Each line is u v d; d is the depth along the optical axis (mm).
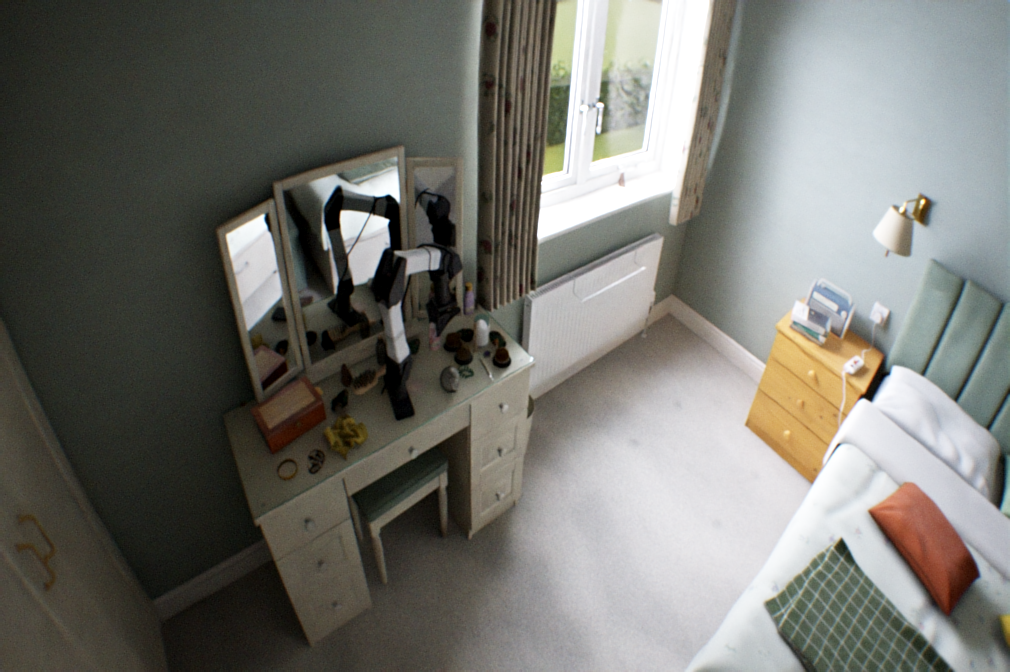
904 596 1403
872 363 2379
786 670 1249
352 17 1407
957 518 1592
